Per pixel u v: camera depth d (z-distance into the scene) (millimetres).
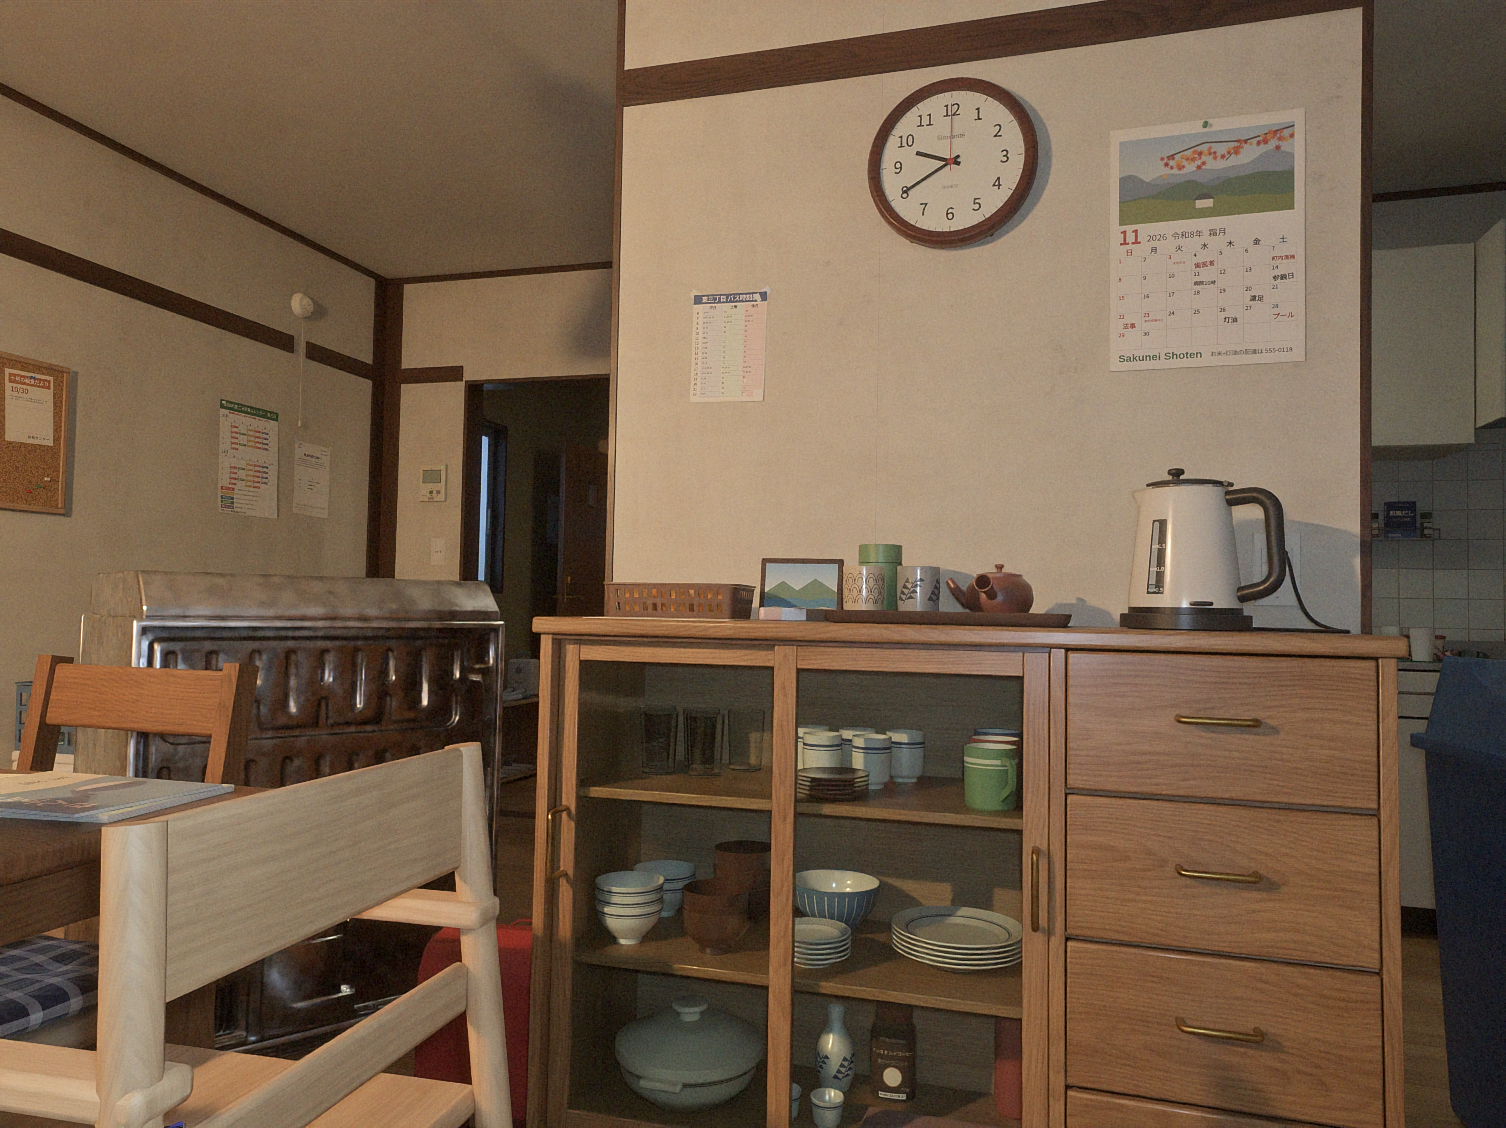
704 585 1698
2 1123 802
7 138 3103
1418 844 3066
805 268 1968
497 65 2884
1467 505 3546
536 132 3282
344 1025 2168
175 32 2766
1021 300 1851
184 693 1444
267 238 4095
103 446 3403
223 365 3882
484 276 4648
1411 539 3531
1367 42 1712
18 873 909
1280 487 1720
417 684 2289
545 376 4562
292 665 2129
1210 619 1472
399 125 3258
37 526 3190
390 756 2248
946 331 1887
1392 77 2880
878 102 1942
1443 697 1967
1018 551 1833
